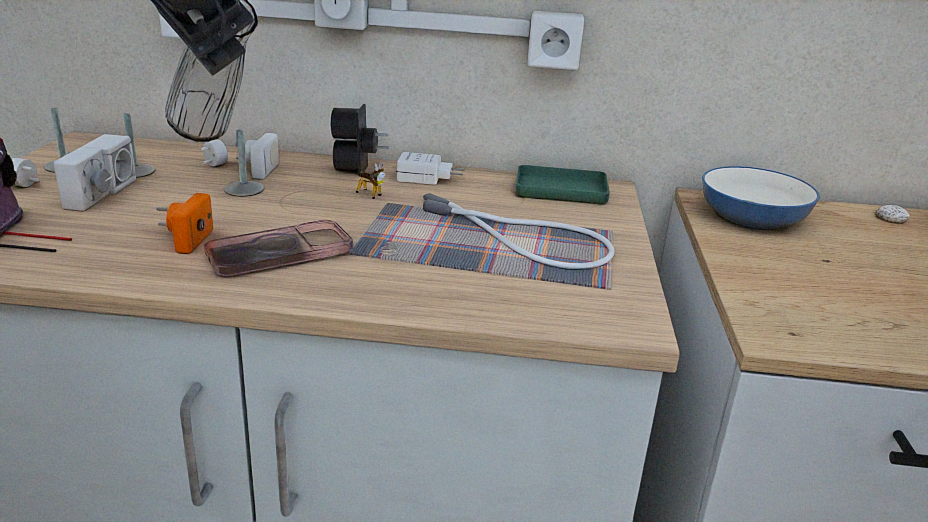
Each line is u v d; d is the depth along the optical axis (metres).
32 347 0.814
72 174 0.912
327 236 0.909
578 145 1.126
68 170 0.910
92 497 0.903
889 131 1.071
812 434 0.756
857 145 1.084
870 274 0.898
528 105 1.108
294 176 1.081
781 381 0.733
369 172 1.112
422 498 0.850
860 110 1.063
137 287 0.775
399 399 0.793
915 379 0.717
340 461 0.839
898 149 1.081
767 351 0.733
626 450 0.791
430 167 1.068
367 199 1.019
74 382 0.829
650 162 1.126
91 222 0.907
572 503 0.831
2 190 0.875
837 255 0.941
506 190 1.078
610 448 0.792
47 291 0.767
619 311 0.786
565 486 0.821
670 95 1.081
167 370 0.808
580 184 1.108
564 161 1.140
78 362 0.816
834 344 0.751
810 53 1.037
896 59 1.029
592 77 1.081
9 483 0.907
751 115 1.081
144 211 0.944
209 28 0.774
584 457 0.801
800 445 0.763
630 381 0.754
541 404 0.777
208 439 0.845
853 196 1.117
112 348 0.803
